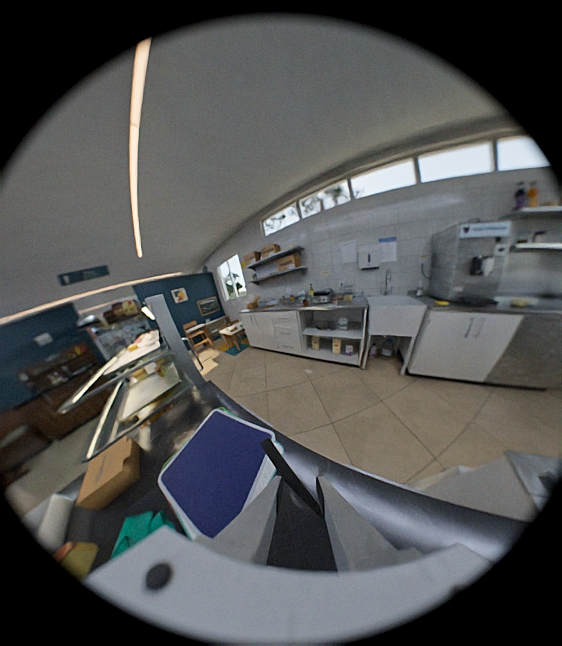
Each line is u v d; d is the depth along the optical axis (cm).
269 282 232.2
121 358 35.2
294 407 114.1
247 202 138.8
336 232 130.3
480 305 44.0
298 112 33.1
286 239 173.1
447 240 52.5
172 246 186.6
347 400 105.2
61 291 92.1
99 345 143.9
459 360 60.5
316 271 172.0
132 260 159.5
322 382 136.7
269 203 151.6
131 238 109.9
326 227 133.8
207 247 254.4
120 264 148.0
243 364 210.5
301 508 10.6
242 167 78.4
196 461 18.4
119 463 11.9
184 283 273.6
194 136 37.6
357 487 11.4
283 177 101.5
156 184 61.8
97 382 110.2
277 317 177.3
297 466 17.0
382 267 118.2
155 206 85.2
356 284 146.9
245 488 14.0
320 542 6.3
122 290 258.4
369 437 68.0
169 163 49.6
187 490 12.9
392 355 140.3
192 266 347.7
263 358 216.8
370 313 104.9
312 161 79.5
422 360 84.1
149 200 74.0
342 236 128.8
